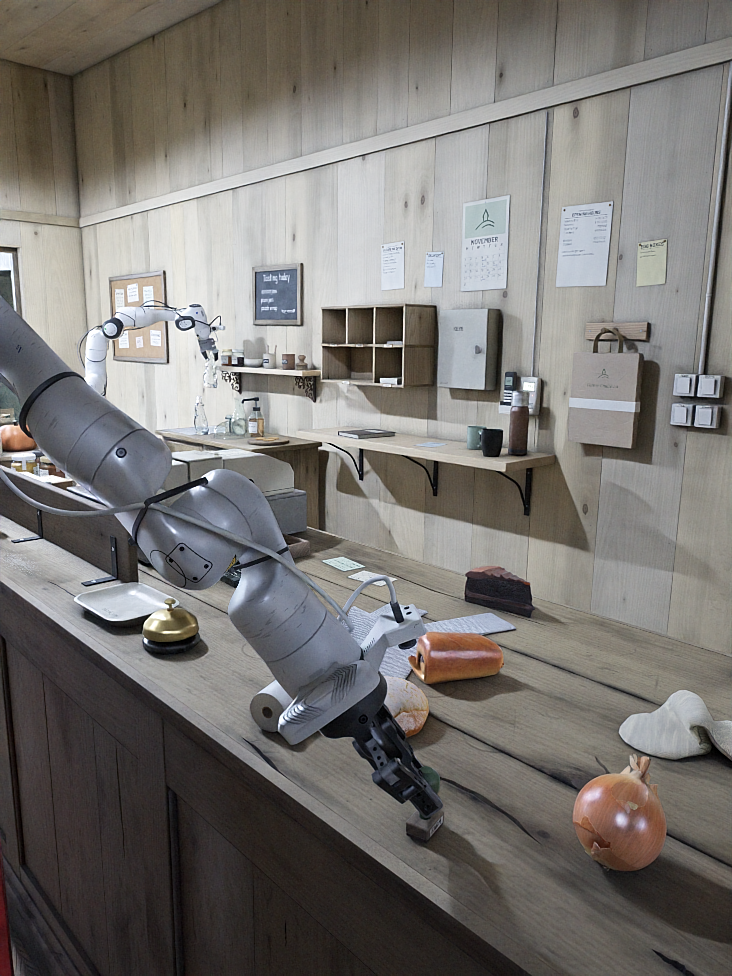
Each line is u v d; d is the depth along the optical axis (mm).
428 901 623
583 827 646
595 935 584
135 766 1179
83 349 6041
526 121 2832
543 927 591
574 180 2717
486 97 2950
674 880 645
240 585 629
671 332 2526
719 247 2377
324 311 3559
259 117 4031
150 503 556
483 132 2982
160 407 5286
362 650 653
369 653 642
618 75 2529
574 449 2860
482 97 2964
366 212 3523
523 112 2817
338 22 3500
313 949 860
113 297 5582
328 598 612
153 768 1096
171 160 4753
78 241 5881
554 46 2708
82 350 6037
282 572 607
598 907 613
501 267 2996
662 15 2415
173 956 1133
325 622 623
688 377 2467
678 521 2593
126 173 5214
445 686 1004
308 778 789
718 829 714
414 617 642
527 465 2800
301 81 3744
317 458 3923
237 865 970
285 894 890
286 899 890
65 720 1400
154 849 1132
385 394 3586
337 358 3661
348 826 712
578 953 566
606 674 1047
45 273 5749
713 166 2359
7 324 631
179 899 1113
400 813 732
